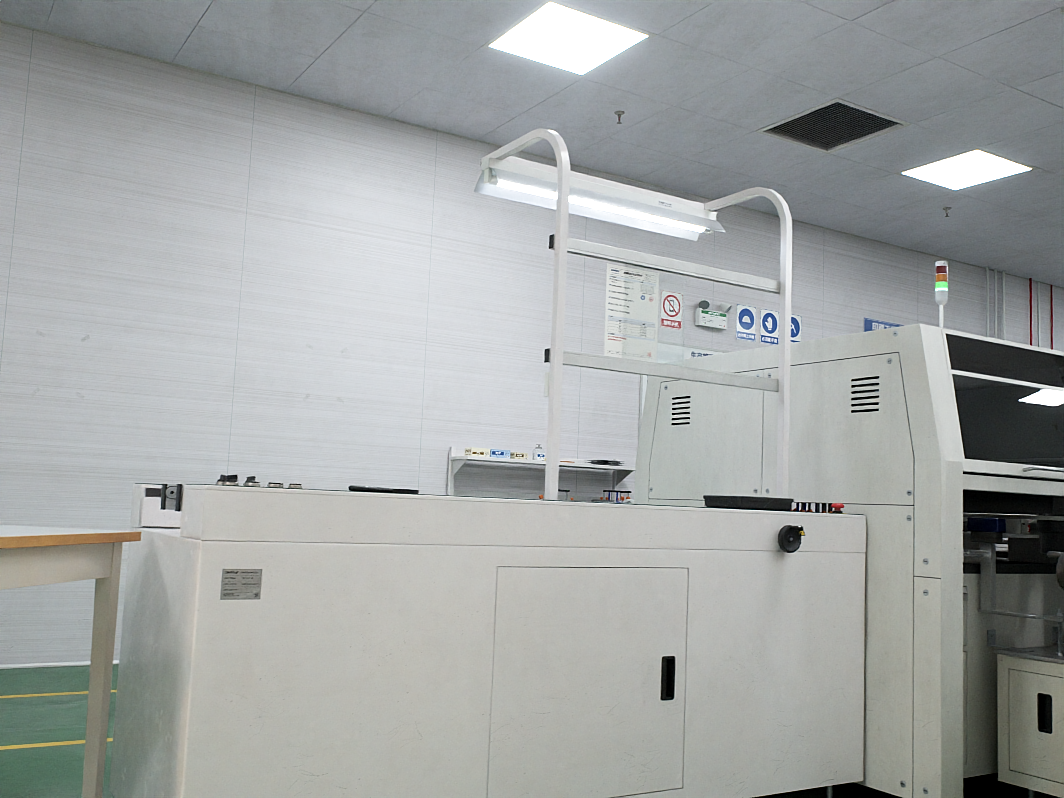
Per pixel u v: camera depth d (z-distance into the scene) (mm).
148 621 2464
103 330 5342
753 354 3683
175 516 2699
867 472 3205
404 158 6325
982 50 5055
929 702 2942
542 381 6746
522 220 6749
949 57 5146
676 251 7426
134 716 2500
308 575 2236
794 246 8066
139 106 5513
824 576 3067
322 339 5968
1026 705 3167
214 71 5691
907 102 5718
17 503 5077
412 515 2375
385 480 6116
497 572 2483
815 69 5348
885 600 3103
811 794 3329
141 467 5395
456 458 6209
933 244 8611
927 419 3035
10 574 2046
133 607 2624
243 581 2161
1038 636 3504
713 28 4943
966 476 3047
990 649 3363
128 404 5382
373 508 2326
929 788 2917
